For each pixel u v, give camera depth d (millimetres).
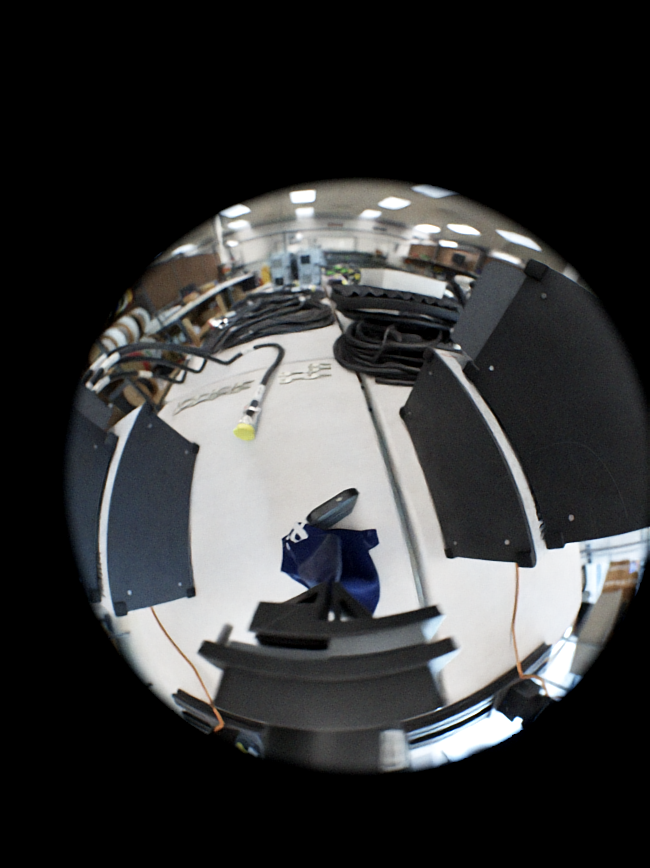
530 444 122
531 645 180
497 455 148
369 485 305
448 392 203
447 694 151
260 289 978
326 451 321
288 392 371
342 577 217
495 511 159
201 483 268
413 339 347
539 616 213
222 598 200
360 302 251
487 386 157
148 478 148
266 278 3360
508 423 144
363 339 369
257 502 272
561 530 91
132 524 104
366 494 298
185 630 150
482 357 148
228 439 310
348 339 371
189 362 426
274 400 359
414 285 234
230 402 349
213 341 385
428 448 287
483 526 179
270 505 273
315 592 86
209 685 103
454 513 239
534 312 62
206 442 302
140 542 111
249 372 405
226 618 186
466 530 213
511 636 200
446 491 254
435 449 266
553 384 80
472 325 144
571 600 218
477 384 171
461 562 266
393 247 3075
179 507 213
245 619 194
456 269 1721
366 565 237
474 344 156
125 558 77
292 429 332
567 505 86
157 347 149
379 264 3611
